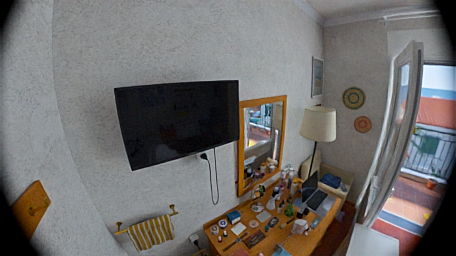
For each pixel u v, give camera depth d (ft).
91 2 1.216
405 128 1.700
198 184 2.612
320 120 3.665
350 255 1.612
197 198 2.647
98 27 1.352
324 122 3.611
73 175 1.266
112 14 1.414
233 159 3.042
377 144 3.980
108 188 1.670
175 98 1.739
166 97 1.672
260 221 2.985
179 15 1.938
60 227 0.710
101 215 1.598
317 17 4.563
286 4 3.410
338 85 5.161
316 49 4.826
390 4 2.557
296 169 5.234
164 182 2.203
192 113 1.903
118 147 1.732
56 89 1.174
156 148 1.680
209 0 2.160
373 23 3.460
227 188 3.091
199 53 2.243
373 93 3.996
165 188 2.224
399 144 1.798
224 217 3.144
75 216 1.003
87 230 1.102
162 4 1.758
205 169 2.656
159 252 2.261
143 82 1.831
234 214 3.230
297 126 4.572
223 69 2.555
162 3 1.754
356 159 4.718
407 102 1.670
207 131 2.081
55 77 1.146
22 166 0.541
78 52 1.271
